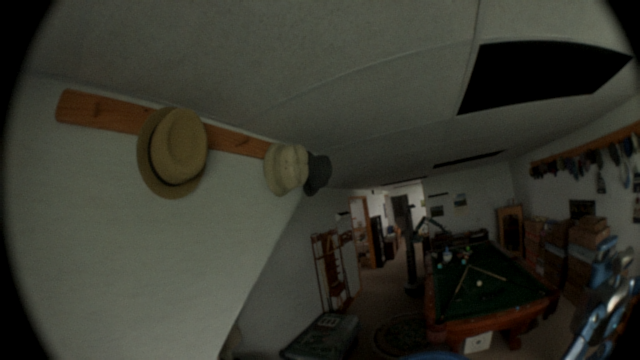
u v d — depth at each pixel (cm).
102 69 19.4
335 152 129.8
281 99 58.1
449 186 463.9
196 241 47.9
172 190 42.1
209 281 47.9
